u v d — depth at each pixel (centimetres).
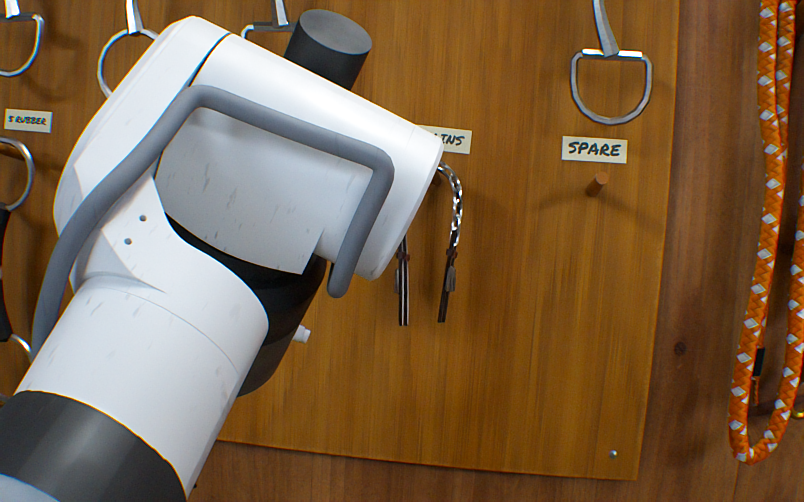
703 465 73.7
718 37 70.0
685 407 73.4
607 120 65.8
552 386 72.8
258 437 76.6
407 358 74.1
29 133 76.7
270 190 30.9
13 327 78.9
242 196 31.3
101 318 24.4
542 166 71.1
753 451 65.9
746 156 70.7
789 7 63.7
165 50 29.9
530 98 70.7
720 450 73.3
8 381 79.6
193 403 24.6
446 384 73.9
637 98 69.6
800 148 70.0
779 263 71.1
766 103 64.5
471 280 72.8
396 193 30.8
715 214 71.5
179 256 26.0
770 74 64.3
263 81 30.8
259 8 72.8
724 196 71.3
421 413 74.4
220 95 28.5
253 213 31.7
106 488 21.1
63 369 23.3
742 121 70.4
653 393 73.7
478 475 76.4
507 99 70.9
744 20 69.5
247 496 79.4
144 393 23.5
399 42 71.6
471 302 73.0
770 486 73.0
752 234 71.2
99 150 26.9
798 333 64.7
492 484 76.3
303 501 78.7
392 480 77.5
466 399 73.8
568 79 70.1
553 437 73.2
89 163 26.5
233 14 73.2
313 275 36.6
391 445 75.1
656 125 69.6
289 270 33.0
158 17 74.1
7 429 21.6
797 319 64.7
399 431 74.9
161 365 24.1
